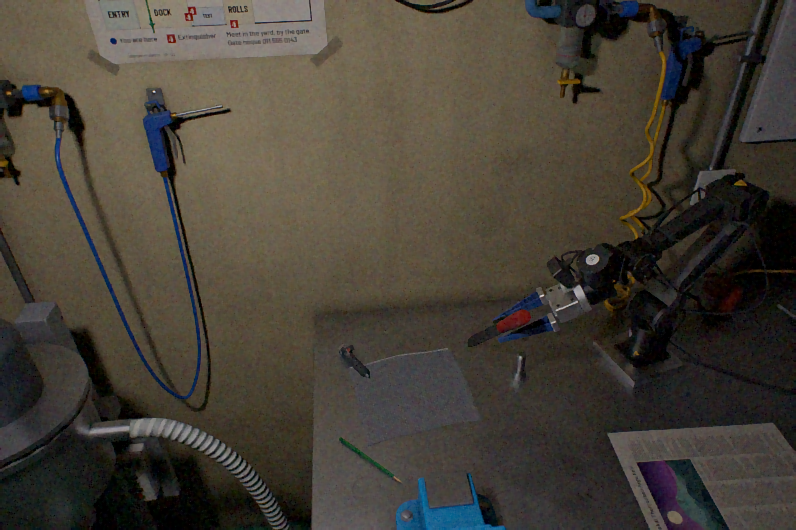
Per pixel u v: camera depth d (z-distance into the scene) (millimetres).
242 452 1735
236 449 1725
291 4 1058
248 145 1201
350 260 1389
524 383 1251
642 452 1099
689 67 1170
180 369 1524
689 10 1144
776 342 1343
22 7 1015
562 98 1218
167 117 1103
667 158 1327
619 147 1298
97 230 1272
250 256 1352
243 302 1425
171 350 1485
